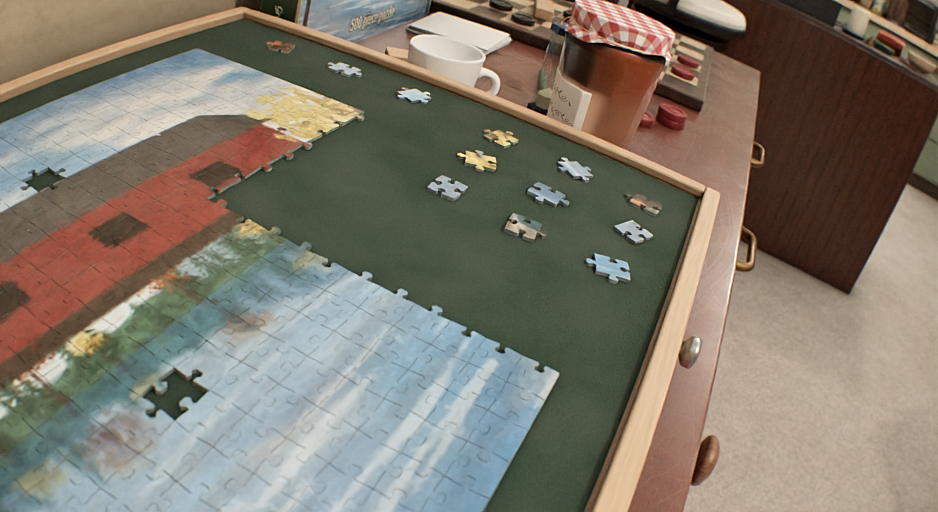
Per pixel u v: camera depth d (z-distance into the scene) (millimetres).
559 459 258
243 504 206
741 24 1870
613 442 273
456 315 313
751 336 2013
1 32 390
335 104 460
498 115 515
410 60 575
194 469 211
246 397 242
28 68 430
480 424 261
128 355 241
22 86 384
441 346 291
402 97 495
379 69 538
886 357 2122
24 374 217
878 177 2193
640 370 314
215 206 332
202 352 253
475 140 469
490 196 410
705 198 474
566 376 298
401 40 757
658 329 344
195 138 381
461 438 253
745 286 2252
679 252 413
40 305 247
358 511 216
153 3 525
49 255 271
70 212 299
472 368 285
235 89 446
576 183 453
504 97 682
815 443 1671
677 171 642
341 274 314
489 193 412
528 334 315
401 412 256
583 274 366
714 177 657
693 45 1081
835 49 2080
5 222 279
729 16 1830
